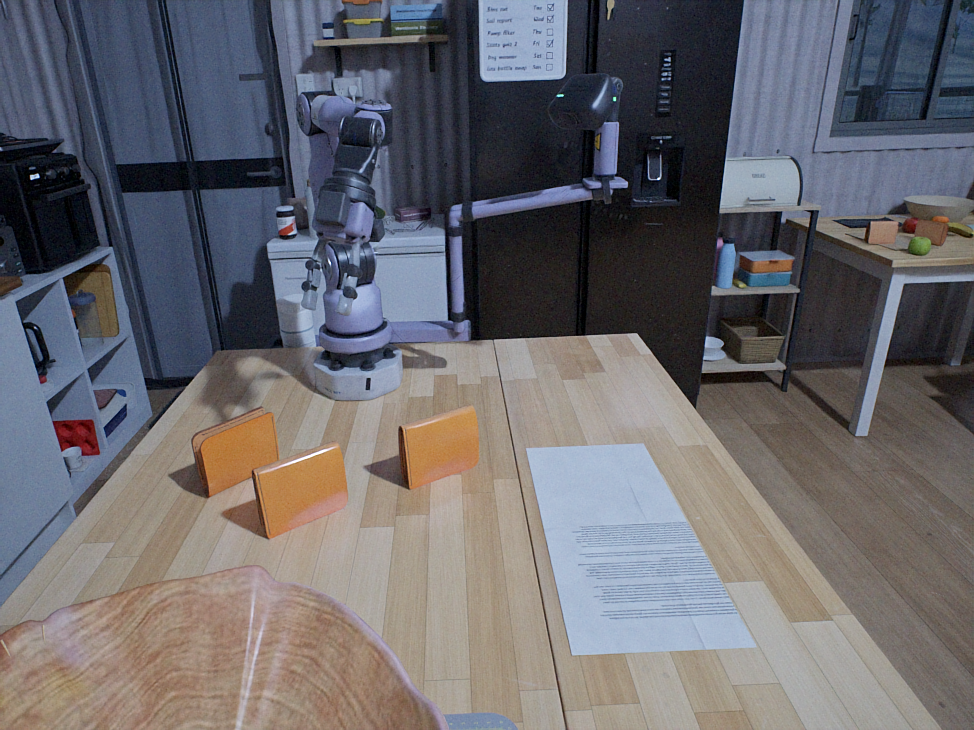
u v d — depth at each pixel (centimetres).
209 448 74.8
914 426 258.1
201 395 104.1
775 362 289.7
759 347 284.8
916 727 47.2
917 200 284.7
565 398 98.6
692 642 55.1
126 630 49.3
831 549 193.3
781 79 269.3
